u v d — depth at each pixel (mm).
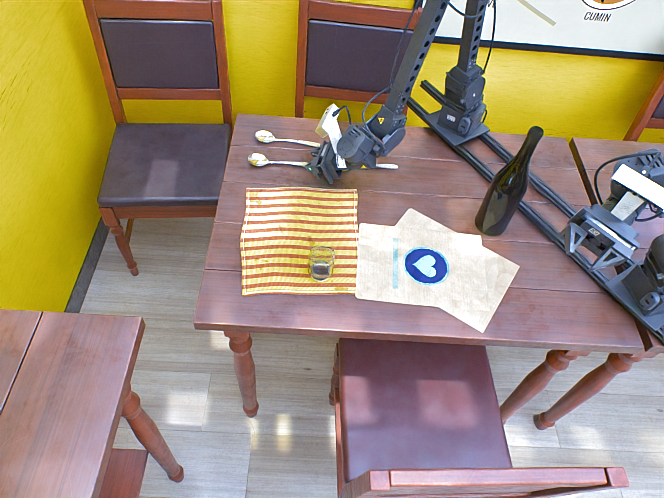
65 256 1764
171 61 1719
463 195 1340
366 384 1324
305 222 1245
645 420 1801
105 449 774
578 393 1491
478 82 1304
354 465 1202
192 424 1679
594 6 1711
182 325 1889
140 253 2067
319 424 1709
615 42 1812
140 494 1544
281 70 1959
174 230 2149
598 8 1716
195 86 1791
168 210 1710
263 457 1634
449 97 1403
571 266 1225
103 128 2010
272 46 1879
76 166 1803
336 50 1757
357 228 1245
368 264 1181
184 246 2103
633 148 1506
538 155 1456
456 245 1235
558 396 1831
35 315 895
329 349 1875
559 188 1382
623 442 1748
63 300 1770
